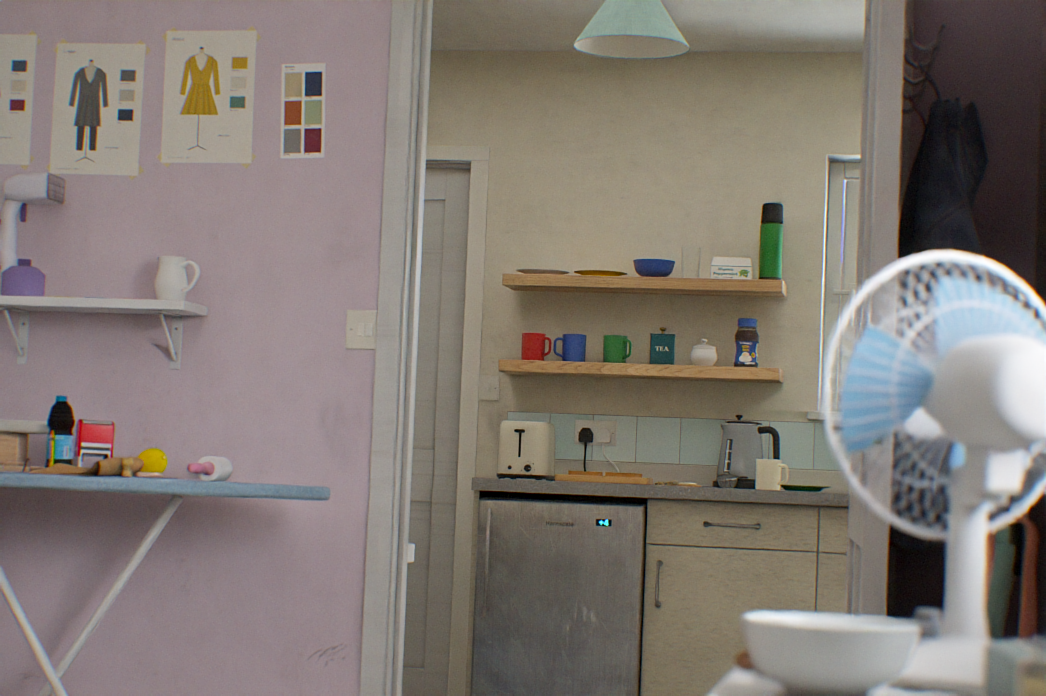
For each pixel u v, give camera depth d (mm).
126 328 4699
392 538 4558
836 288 7269
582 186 7286
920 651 1903
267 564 4604
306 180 4647
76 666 4668
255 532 4614
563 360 7120
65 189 4747
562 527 6655
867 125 4323
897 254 3406
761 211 7168
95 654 4661
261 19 4691
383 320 4580
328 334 4614
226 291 4663
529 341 7130
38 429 4534
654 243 7227
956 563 1922
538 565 6661
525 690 6642
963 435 1888
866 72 4330
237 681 4599
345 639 4562
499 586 6679
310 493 4319
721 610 6588
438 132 7391
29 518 4711
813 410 7092
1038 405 1835
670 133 7243
